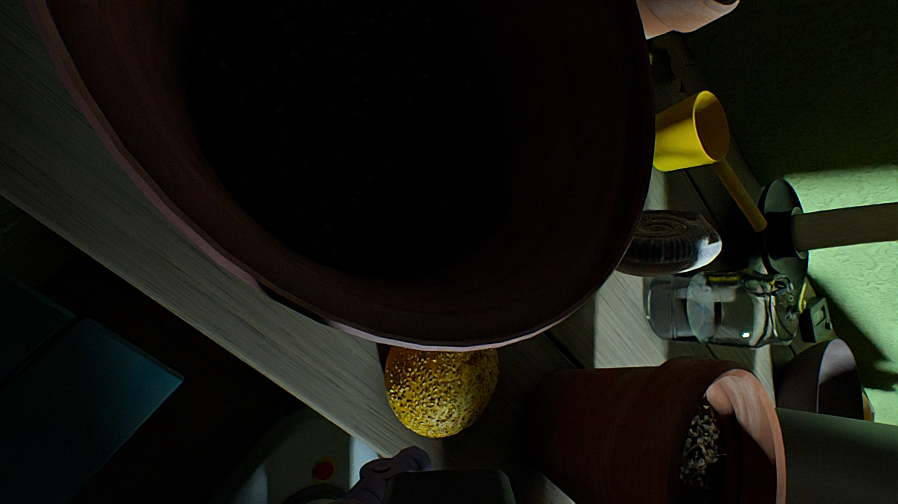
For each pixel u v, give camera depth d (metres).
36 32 0.156
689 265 0.276
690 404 0.178
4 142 0.149
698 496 0.210
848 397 0.536
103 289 0.806
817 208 0.523
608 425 0.207
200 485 0.866
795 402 0.464
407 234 0.203
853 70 0.399
